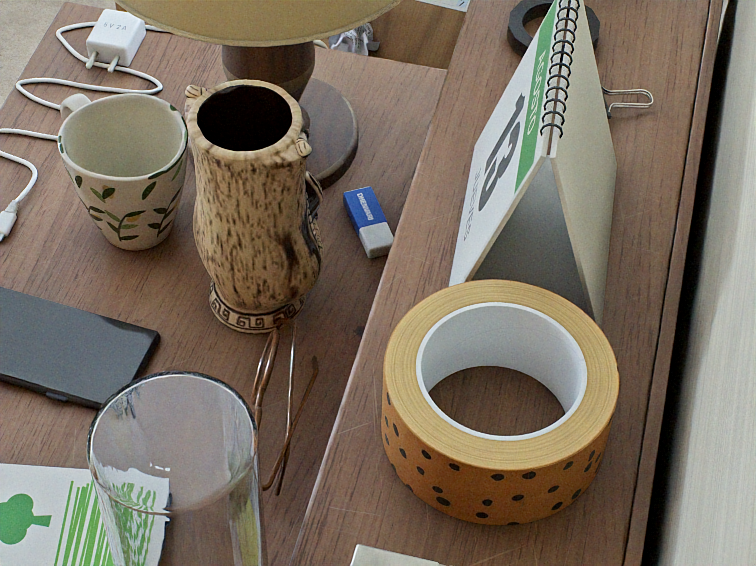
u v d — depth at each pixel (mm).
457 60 897
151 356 1013
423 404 671
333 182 1120
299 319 1036
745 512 446
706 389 639
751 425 472
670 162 844
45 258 1068
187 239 1083
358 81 1197
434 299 711
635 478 707
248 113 948
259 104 941
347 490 698
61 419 977
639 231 809
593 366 686
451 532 685
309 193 974
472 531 685
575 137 714
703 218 869
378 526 686
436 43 1695
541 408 731
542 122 681
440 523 688
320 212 1102
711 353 650
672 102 877
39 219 1093
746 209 625
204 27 913
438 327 700
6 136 1148
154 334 1014
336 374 1006
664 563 669
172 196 1031
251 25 908
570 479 673
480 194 777
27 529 908
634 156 847
